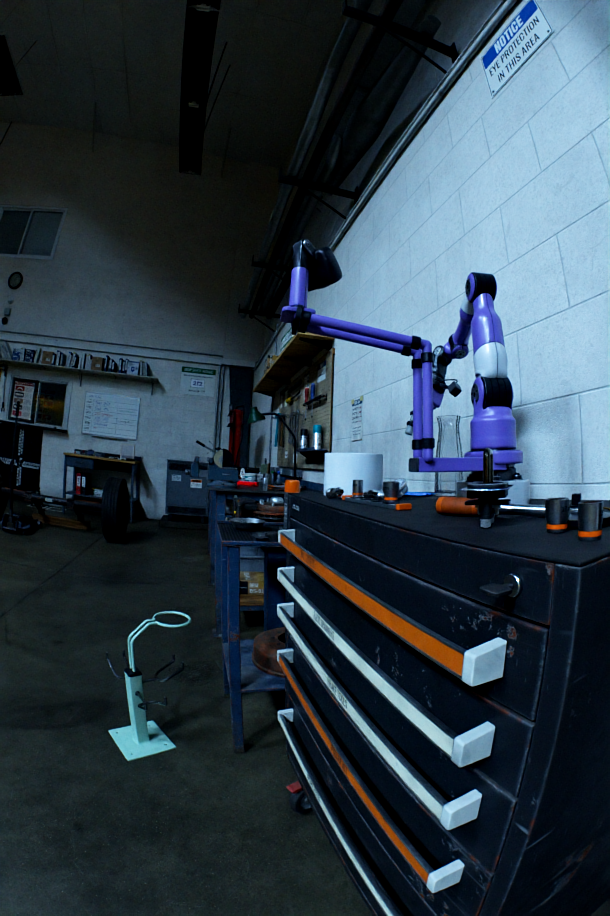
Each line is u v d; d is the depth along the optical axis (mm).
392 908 246
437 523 519
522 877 171
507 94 1102
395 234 1912
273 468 4155
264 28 4739
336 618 665
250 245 7428
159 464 6235
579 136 827
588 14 717
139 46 4875
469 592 361
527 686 261
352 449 2192
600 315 787
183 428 6498
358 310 2312
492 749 269
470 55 1271
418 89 2087
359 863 347
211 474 2390
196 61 3084
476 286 809
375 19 1462
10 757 602
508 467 701
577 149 838
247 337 7073
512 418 722
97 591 2377
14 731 729
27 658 1224
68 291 6137
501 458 684
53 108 5910
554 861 187
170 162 7272
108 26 4381
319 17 4527
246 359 6991
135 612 2176
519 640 285
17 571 2258
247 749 1047
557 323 919
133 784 726
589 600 246
